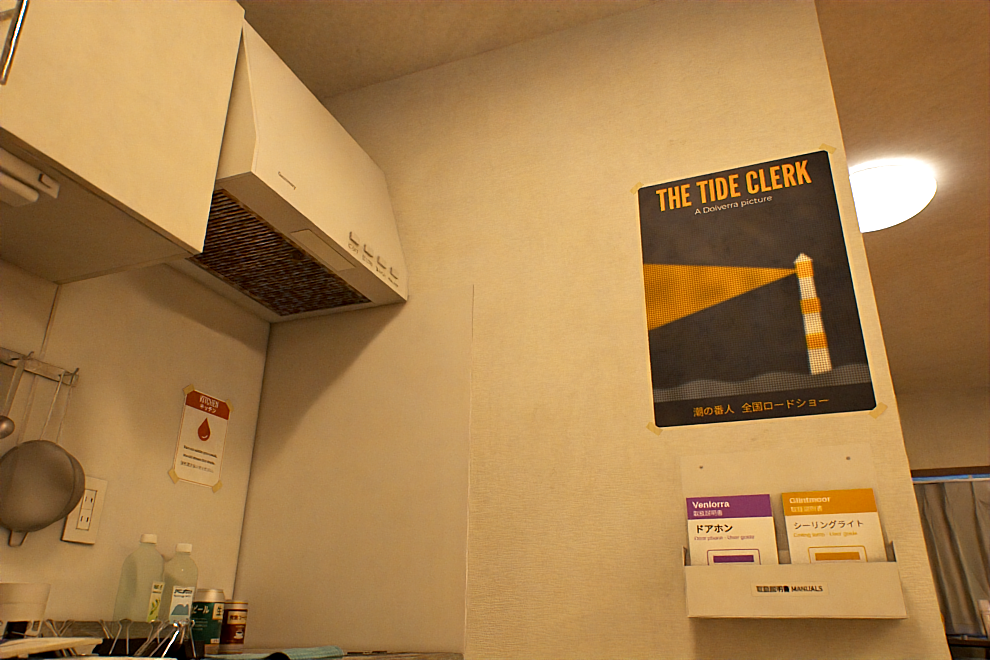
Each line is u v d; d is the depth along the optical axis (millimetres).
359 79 2144
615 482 1478
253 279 1735
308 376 1861
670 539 1401
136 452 1505
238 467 1780
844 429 1356
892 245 3029
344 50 2038
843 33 1965
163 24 1255
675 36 1814
